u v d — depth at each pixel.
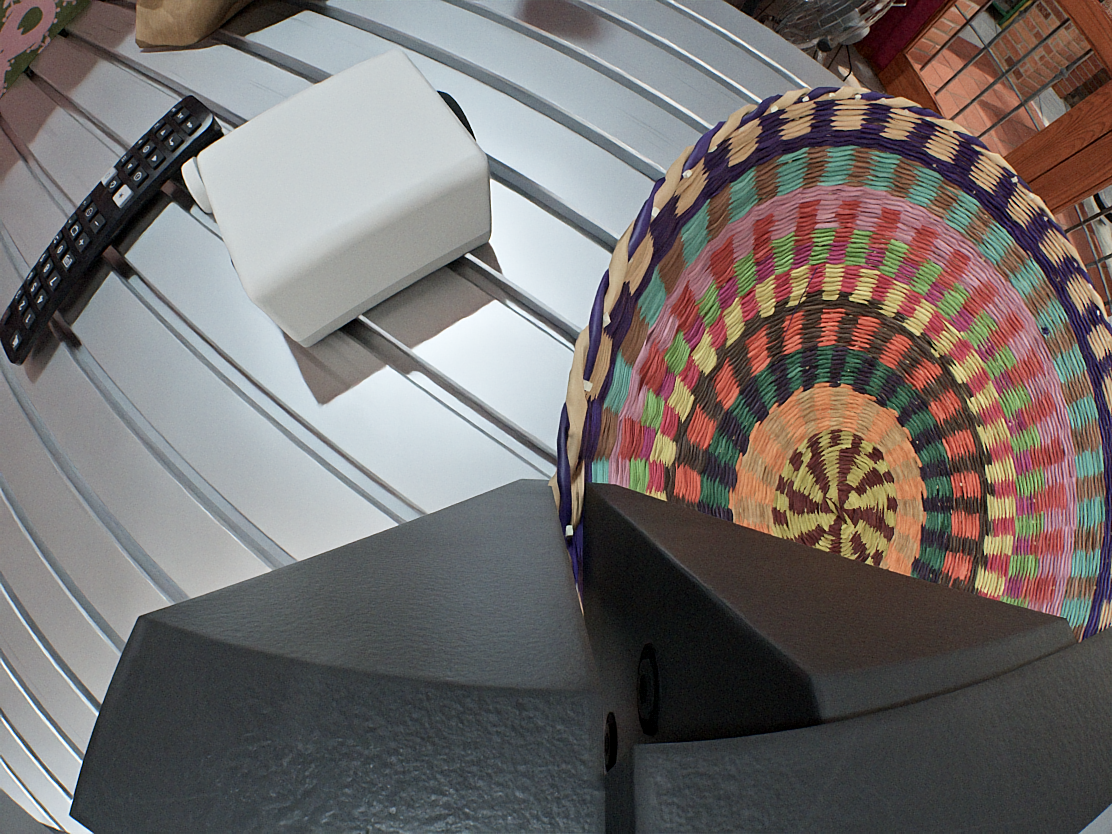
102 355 0.178
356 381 0.195
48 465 0.164
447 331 0.204
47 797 0.122
